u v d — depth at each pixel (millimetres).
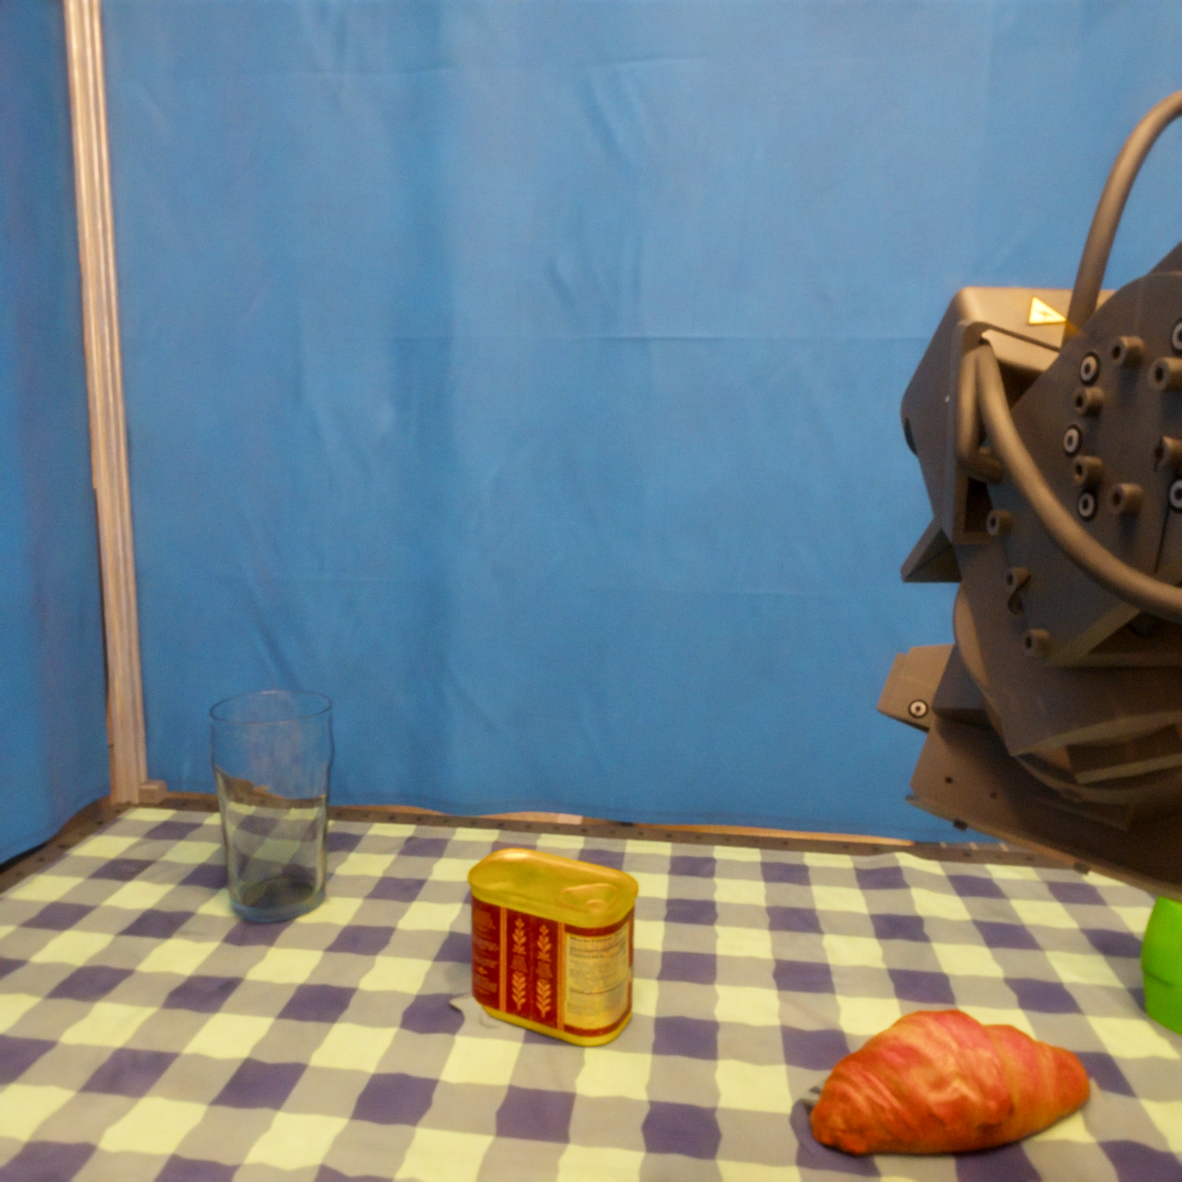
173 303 845
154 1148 459
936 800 321
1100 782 252
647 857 788
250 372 842
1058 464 191
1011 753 217
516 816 1935
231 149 817
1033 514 182
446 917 684
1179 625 197
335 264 817
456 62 777
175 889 722
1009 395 232
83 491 855
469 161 788
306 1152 455
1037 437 199
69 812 852
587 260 796
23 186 768
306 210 810
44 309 800
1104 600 176
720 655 832
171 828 832
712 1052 539
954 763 323
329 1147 457
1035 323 245
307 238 814
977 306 248
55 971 611
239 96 808
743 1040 550
